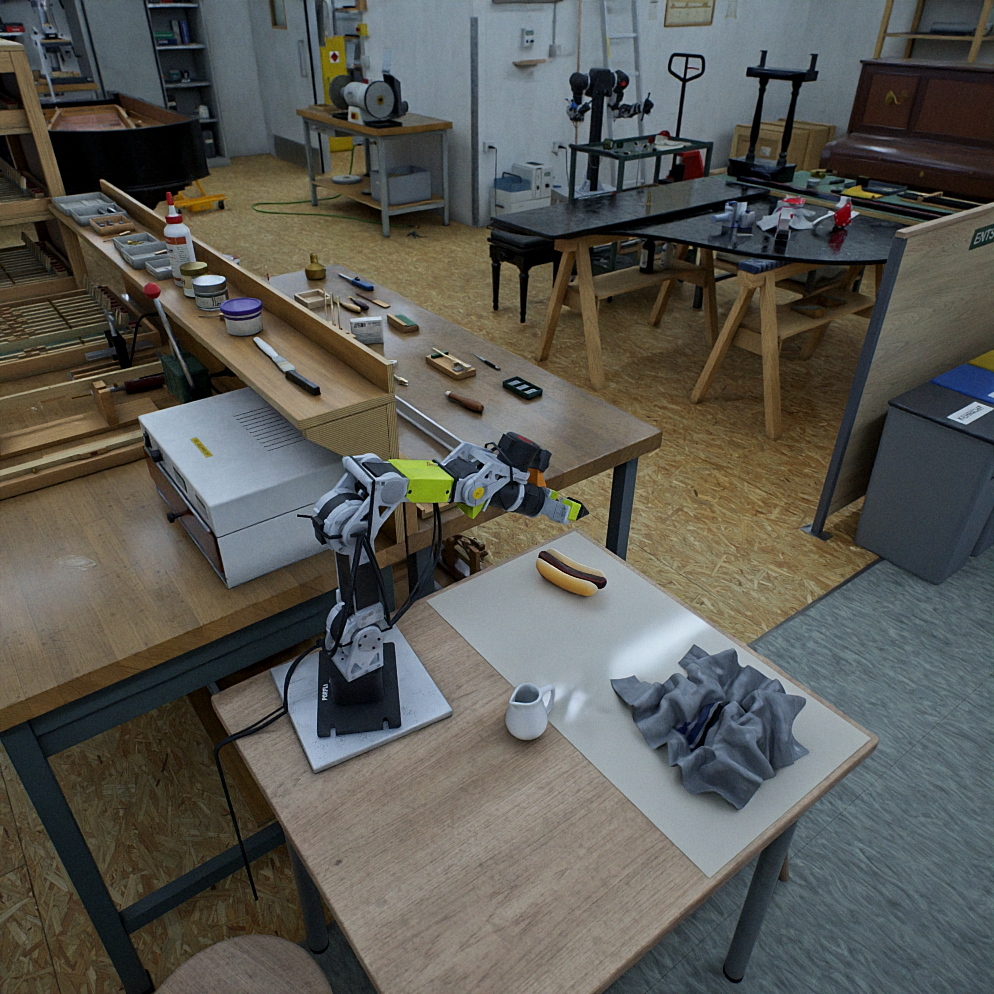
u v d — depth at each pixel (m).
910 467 2.579
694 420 3.666
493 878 1.016
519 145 6.454
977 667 2.345
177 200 7.103
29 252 2.743
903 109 5.277
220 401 1.528
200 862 1.820
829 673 2.322
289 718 1.236
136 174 4.300
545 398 1.944
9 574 1.346
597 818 1.089
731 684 1.269
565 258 3.792
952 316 2.776
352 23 9.290
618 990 1.591
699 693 1.186
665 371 4.129
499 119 6.234
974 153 4.954
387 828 1.076
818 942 1.673
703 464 3.330
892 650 2.403
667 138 4.991
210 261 1.772
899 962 1.640
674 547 2.839
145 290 1.445
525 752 1.182
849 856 1.837
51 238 2.815
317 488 1.332
